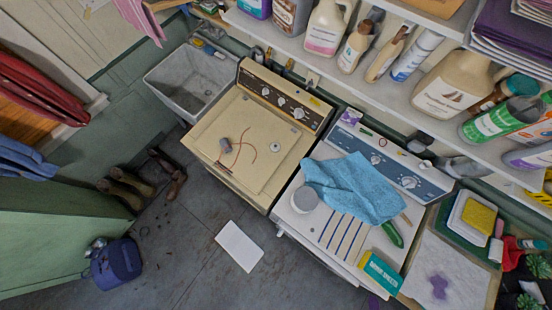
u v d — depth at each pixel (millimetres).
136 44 1519
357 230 1176
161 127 2257
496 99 712
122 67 1535
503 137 773
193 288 1831
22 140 1278
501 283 1095
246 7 996
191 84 2013
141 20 1049
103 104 1555
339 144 1331
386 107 826
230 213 2073
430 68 865
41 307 1779
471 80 646
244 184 1261
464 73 649
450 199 1209
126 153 2049
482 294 1075
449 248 1156
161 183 2184
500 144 762
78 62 1290
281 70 1421
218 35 1518
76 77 1308
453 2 497
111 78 1514
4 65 926
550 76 447
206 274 1872
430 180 1127
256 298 1803
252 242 1962
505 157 727
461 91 668
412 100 815
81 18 1183
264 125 1417
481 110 765
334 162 1332
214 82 2009
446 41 763
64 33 1159
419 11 545
